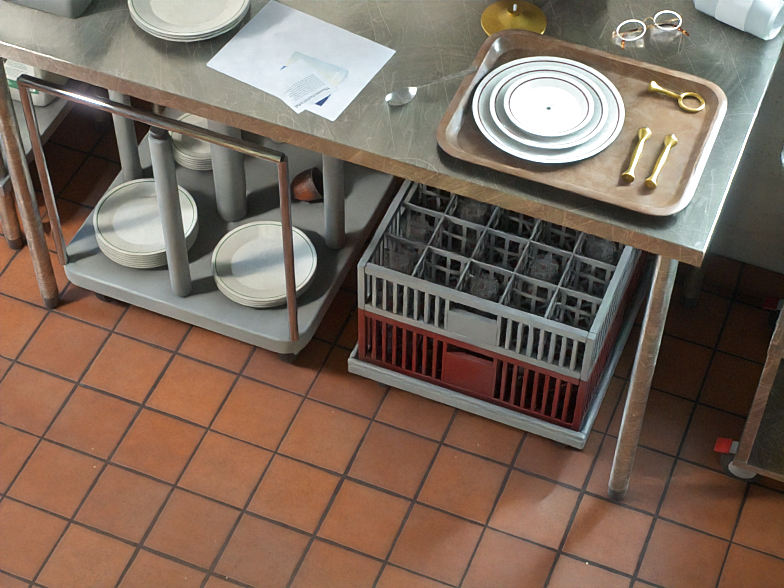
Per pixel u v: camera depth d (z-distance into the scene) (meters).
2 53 3.032
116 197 3.636
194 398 3.596
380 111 2.898
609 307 3.194
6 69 3.753
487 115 2.876
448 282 3.343
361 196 3.723
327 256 3.607
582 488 3.455
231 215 3.649
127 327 3.721
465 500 3.434
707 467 3.491
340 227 3.562
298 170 3.773
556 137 2.840
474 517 3.407
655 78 2.941
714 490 3.454
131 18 3.051
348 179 3.756
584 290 3.488
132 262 3.545
